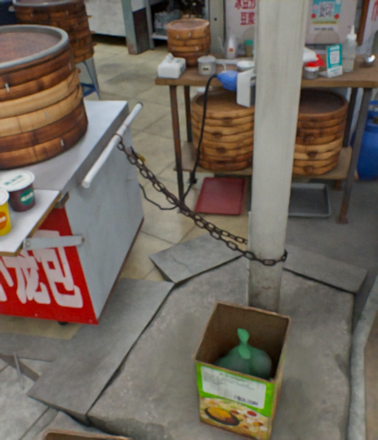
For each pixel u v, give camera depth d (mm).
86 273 1546
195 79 1989
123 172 1862
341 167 2258
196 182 2729
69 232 1417
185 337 1684
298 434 1366
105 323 1836
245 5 2169
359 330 1776
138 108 1829
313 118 2012
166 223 2416
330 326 1689
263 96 1136
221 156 2221
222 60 2133
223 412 1321
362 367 1641
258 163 1265
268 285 1537
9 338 1838
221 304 1376
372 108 3103
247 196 2585
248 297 1649
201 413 1373
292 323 1711
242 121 2115
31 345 1803
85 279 1546
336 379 1509
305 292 1836
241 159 2243
